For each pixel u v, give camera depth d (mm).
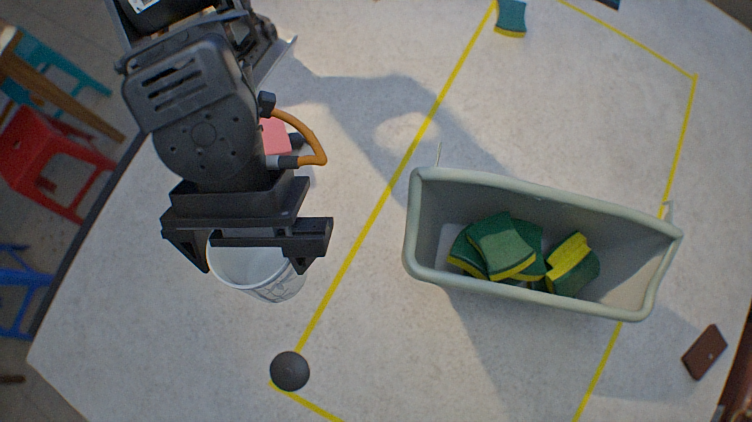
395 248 738
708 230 725
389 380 683
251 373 691
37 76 1086
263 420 670
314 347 700
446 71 822
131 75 180
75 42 1777
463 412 665
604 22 849
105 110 1664
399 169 773
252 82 276
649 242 558
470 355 689
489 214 673
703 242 720
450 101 805
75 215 1411
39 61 1283
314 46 845
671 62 822
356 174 773
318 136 794
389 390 679
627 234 577
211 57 187
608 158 768
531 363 681
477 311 707
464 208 660
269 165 305
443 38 842
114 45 1753
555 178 761
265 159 305
